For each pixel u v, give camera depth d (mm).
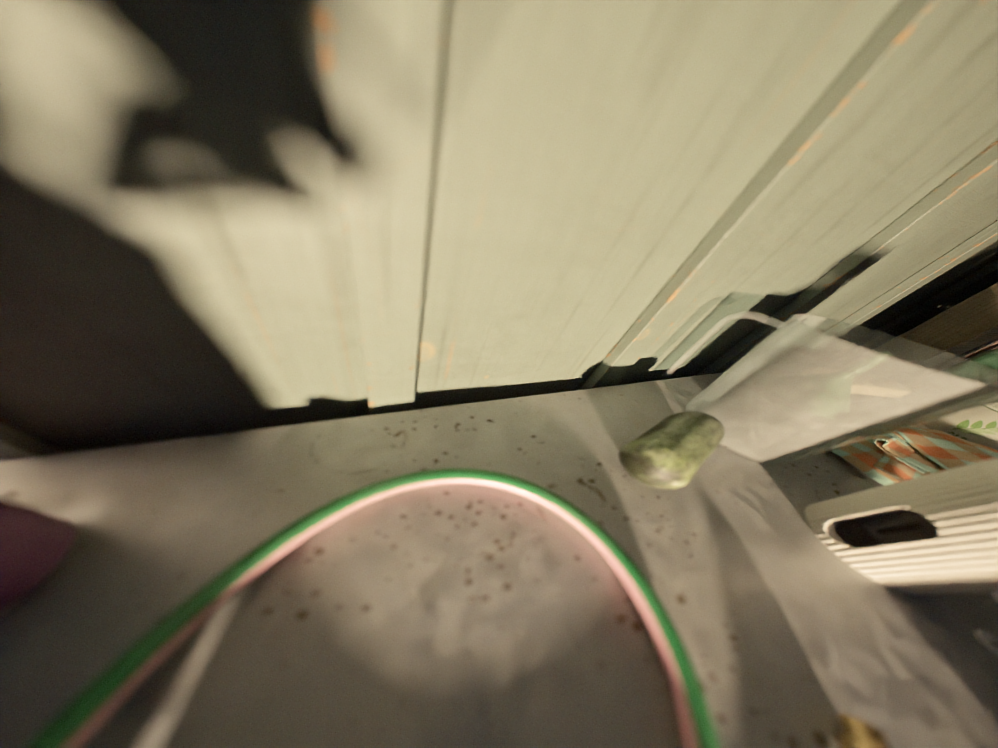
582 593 169
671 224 227
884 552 200
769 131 189
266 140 121
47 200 115
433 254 184
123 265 139
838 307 491
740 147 192
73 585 134
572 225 199
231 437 216
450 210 166
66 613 127
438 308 221
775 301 395
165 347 178
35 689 109
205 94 106
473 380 316
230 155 121
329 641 134
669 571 188
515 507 208
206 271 152
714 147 186
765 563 205
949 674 166
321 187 139
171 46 96
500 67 125
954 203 307
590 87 141
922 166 266
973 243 427
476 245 189
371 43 99
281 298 176
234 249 148
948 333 541
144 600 134
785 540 224
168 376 195
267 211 140
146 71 99
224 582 133
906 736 141
